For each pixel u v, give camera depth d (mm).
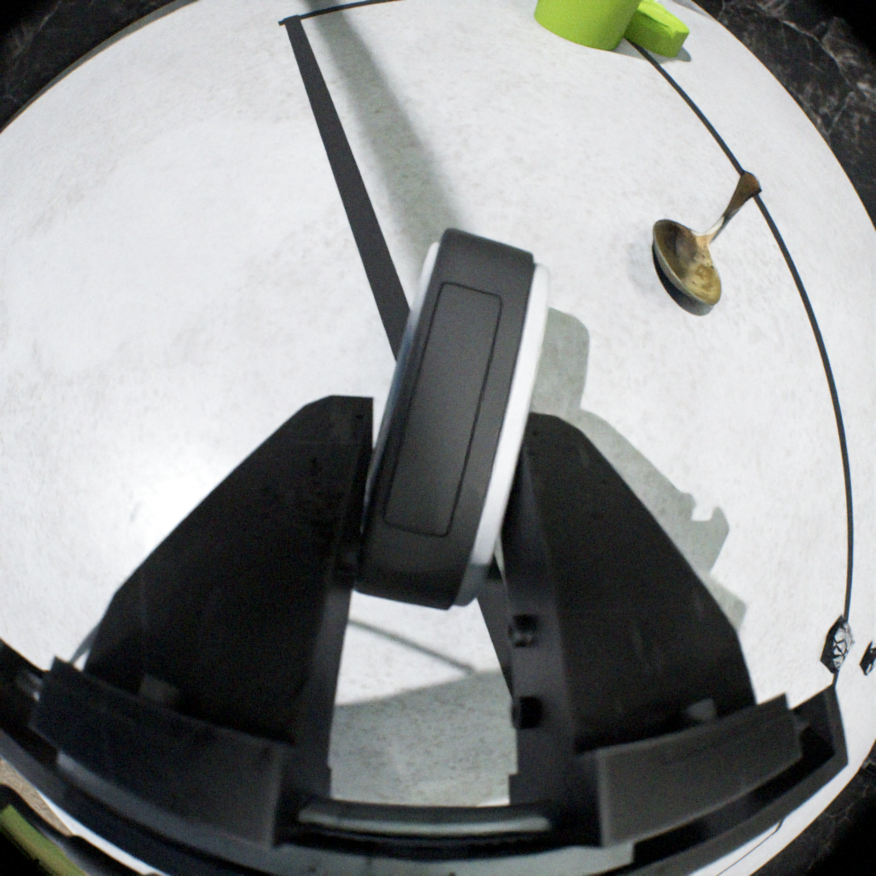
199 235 156
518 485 81
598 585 55
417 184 162
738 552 158
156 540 146
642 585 55
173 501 148
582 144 169
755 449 162
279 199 159
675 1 209
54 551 141
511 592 76
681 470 159
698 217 170
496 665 150
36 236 151
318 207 159
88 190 155
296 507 63
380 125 164
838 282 178
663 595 53
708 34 203
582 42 176
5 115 143
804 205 182
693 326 164
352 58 168
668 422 160
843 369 172
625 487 73
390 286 158
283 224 158
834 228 184
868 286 184
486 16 177
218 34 168
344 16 172
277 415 152
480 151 165
